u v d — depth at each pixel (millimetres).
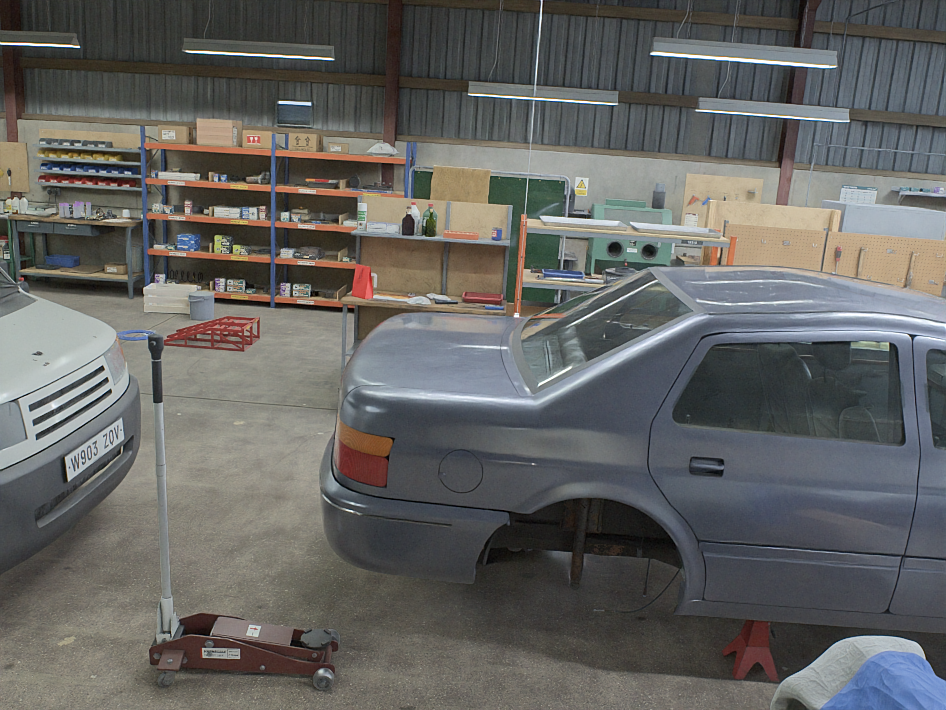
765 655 3296
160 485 2935
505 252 6080
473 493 2948
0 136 9741
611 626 3604
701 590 3006
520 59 9388
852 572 2941
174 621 3103
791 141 9255
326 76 9481
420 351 3518
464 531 2948
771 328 2933
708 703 3125
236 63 9572
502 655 3349
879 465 2861
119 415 3911
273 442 5460
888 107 9286
